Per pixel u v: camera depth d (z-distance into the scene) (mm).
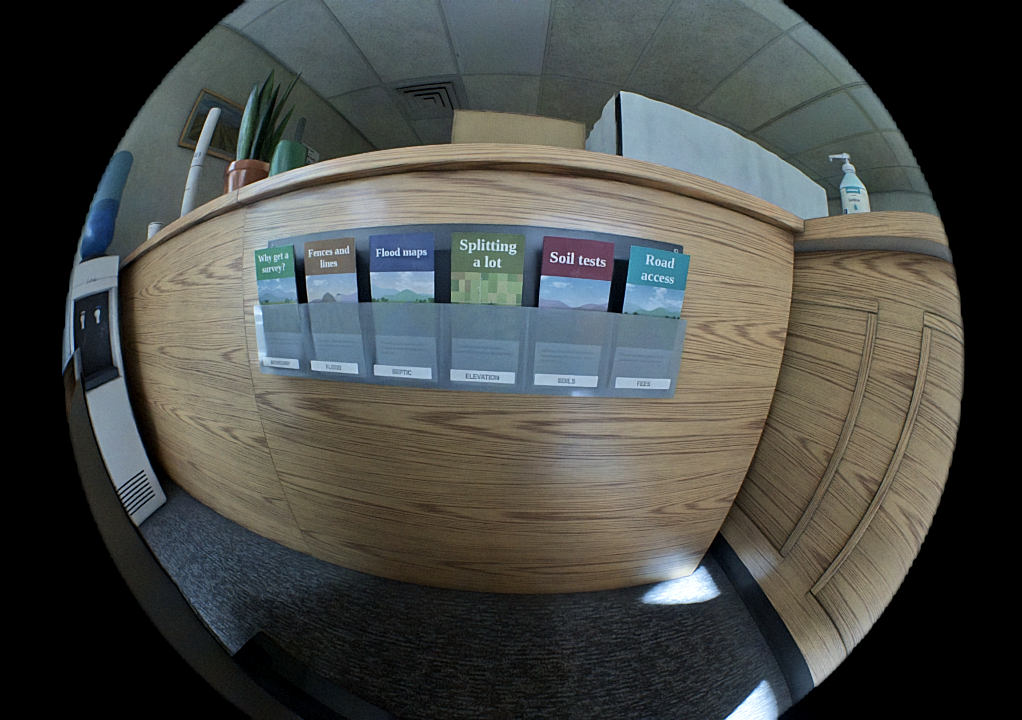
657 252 333
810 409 403
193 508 518
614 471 477
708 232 376
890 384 198
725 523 607
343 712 167
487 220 380
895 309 183
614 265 388
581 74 1325
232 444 484
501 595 566
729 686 197
